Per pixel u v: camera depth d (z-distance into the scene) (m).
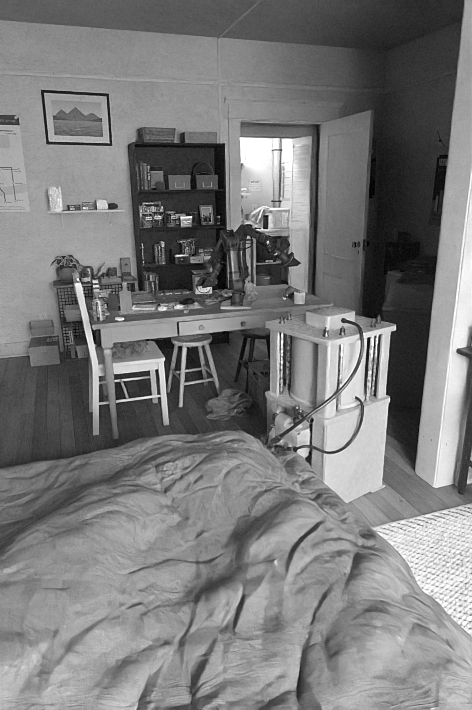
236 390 3.496
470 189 2.184
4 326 4.709
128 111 4.527
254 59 4.739
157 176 4.619
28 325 4.774
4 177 4.365
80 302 2.968
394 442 3.097
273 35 4.549
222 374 4.259
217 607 1.058
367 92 5.169
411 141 4.934
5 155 4.320
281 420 2.417
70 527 1.213
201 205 4.843
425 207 4.852
